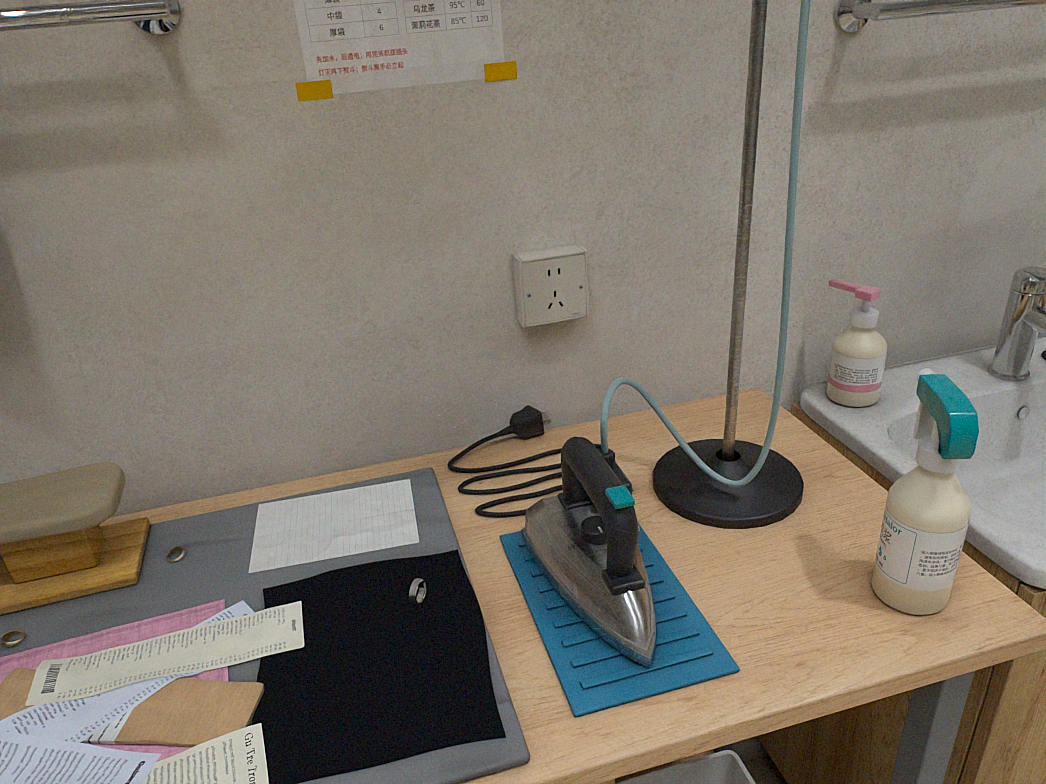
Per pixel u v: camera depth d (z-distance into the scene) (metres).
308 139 0.835
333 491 0.937
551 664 0.694
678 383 1.104
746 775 1.212
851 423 1.033
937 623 0.705
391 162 0.868
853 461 1.029
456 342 0.986
